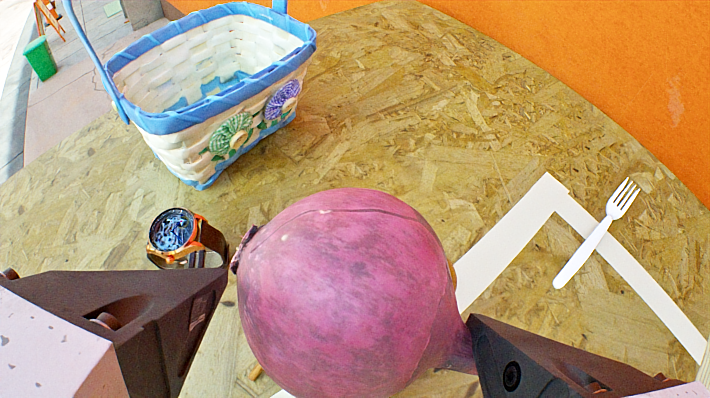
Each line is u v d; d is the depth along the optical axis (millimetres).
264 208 312
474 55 478
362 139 364
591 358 69
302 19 1011
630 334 227
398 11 565
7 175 1533
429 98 408
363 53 469
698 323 220
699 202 316
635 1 307
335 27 520
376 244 86
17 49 2872
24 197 318
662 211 308
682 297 240
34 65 2026
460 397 214
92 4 3359
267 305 83
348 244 85
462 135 370
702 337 210
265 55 360
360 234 87
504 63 470
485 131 375
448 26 536
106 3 3258
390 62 455
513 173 338
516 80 444
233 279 270
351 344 76
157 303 62
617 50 373
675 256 270
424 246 92
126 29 2598
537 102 415
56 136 1719
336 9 857
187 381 218
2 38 3391
